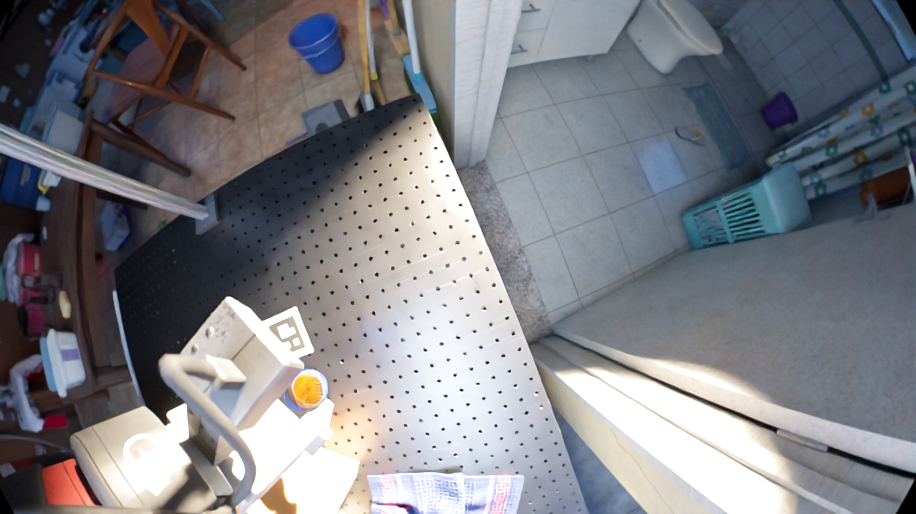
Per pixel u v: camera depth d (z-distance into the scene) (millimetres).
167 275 412
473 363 405
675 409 365
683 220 1219
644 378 531
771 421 200
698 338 475
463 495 361
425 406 397
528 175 1246
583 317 1066
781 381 218
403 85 1298
